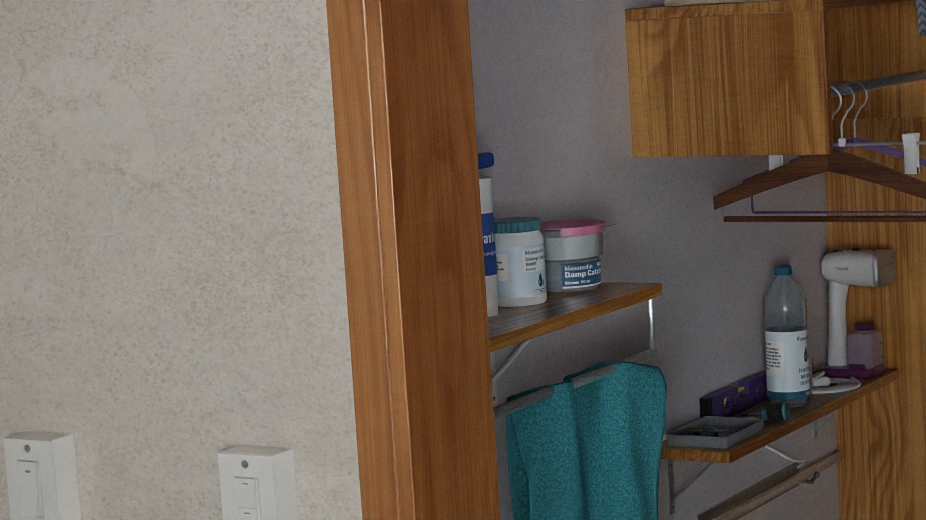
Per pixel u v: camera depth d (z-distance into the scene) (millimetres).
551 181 3639
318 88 2349
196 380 2492
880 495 4644
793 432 4498
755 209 4328
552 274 3465
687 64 3803
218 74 2417
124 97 2491
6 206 2609
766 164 4371
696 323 4109
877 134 4538
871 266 4415
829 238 4625
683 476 4069
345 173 2331
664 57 3824
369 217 2323
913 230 4525
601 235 3789
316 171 2365
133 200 2505
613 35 3818
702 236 4127
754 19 3726
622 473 3329
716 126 3790
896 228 4544
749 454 4316
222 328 2462
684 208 4061
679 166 4042
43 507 2587
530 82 3577
